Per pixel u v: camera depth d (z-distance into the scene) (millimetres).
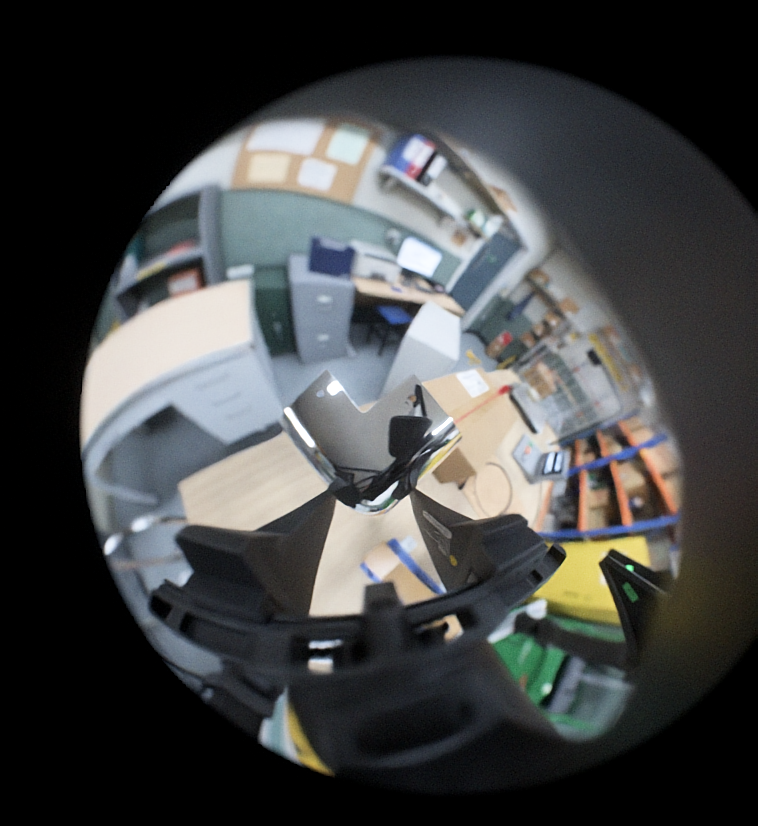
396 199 573
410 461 77
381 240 860
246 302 284
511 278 2186
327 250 519
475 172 420
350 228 633
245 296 281
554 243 1591
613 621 431
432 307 1129
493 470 527
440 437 83
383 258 782
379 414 73
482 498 446
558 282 2034
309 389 63
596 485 1675
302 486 218
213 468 116
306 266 580
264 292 466
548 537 1422
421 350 862
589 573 776
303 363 1003
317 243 455
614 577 60
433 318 1030
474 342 3250
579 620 640
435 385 331
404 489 80
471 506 416
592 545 976
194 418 215
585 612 592
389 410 75
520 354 3133
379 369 1470
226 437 409
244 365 325
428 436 80
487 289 2389
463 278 2686
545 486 702
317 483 238
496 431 385
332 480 65
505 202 715
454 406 335
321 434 64
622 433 2269
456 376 392
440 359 916
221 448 455
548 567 54
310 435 62
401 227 826
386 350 1639
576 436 2954
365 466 69
